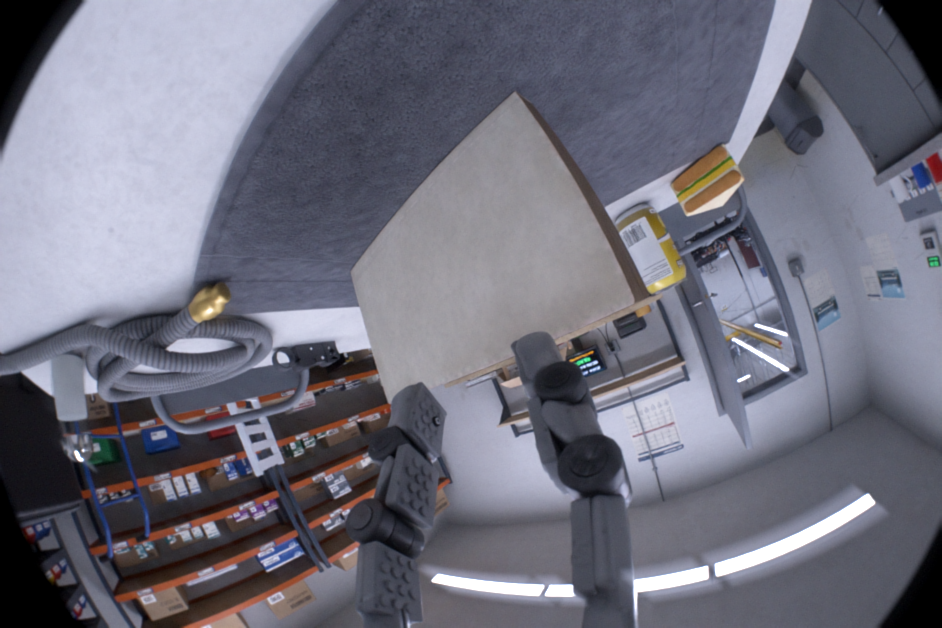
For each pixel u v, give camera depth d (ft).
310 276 0.679
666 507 6.697
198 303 0.442
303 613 5.177
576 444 0.182
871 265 2.871
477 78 0.337
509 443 9.744
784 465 4.825
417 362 0.584
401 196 0.548
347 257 0.679
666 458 7.145
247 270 0.518
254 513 5.081
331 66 0.237
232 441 6.553
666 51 0.328
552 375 0.246
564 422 0.206
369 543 0.180
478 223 0.451
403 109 0.349
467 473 10.733
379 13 0.197
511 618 4.846
